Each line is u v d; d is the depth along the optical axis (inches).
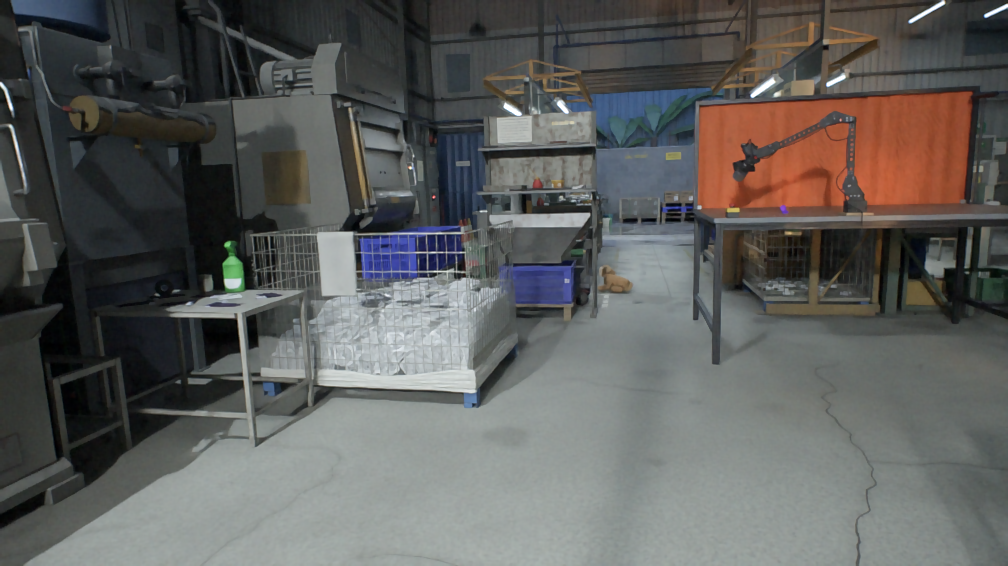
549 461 97.80
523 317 204.81
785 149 182.26
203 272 184.79
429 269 184.40
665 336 174.16
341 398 130.41
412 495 88.29
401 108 214.27
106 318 127.80
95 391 123.83
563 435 107.75
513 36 497.53
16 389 84.95
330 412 122.36
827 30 222.11
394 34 445.87
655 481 90.25
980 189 180.62
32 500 89.04
